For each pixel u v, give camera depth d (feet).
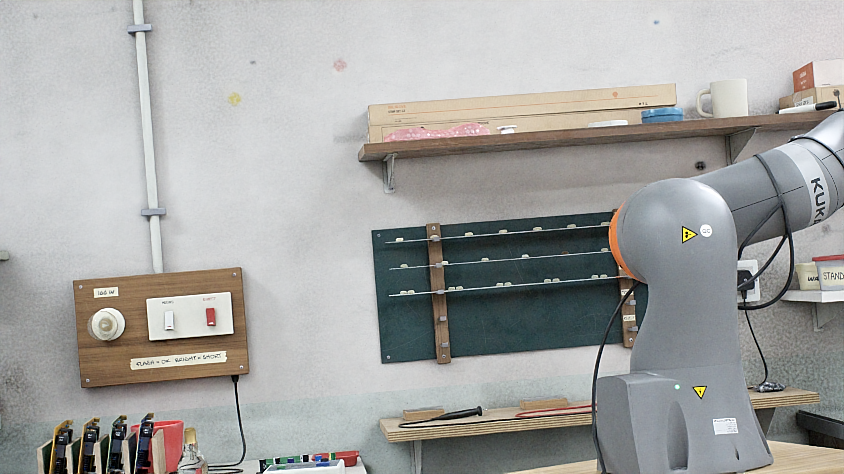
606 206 10.230
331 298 10.036
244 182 10.000
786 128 10.150
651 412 7.153
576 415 9.305
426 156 10.068
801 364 10.333
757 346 10.088
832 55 10.408
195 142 9.976
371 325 10.057
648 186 7.390
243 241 9.990
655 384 7.180
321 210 10.044
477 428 9.244
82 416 9.862
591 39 10.249
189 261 9.953
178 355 9.781
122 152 9.929
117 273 9.906
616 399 7.218
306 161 10.043
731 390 7.201
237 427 9.956
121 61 9.943
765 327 10.315
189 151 9.971
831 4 10.417
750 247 10.319
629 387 7.128
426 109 9.831
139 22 9.885
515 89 10.190
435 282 10.046
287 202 10.024
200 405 9.936
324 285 10.034
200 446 9.930
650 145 10.270
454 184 10.134
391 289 10.056
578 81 10.233
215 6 10.011
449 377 10.099
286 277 10.011
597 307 10.187
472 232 10.118
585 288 10.182
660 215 7.152
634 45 10.276
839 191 7.467
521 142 9.494
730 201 7.534
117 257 9.909
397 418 9.976
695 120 9.558
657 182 7.381
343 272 10.048
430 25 10.145
